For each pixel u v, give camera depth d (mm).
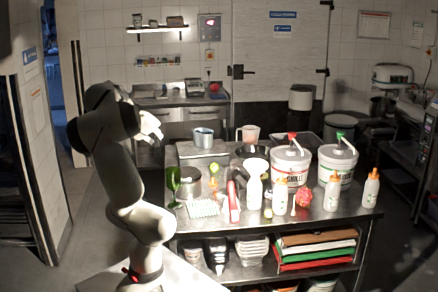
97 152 964
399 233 2965
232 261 1930
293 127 3772
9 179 2361
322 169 1910
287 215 1707
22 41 2122
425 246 2766
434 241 2816
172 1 3644
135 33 3719
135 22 3535
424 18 3596
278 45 3880
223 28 3824
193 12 3718
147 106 3431
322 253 1842
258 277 1810
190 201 1829
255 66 3937
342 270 1860
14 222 2497
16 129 2139
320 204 1792
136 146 4204
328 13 3808
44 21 8700
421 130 3062
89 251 2779
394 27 4050
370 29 4021
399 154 3437
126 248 2839
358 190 1912
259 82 4013
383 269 2555
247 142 2411
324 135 3735
